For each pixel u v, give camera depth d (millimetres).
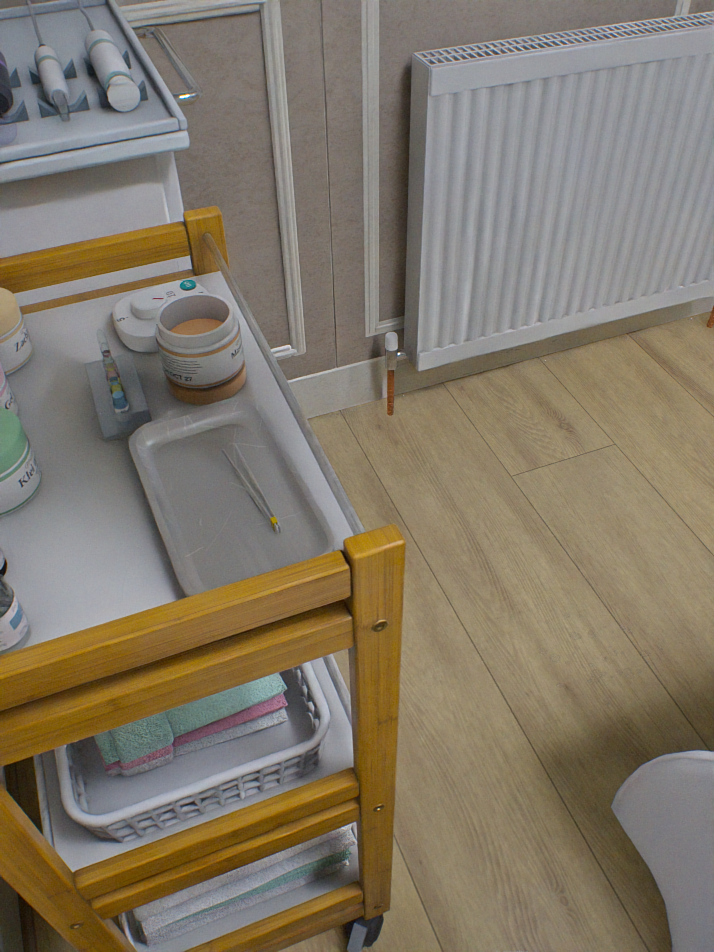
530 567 1477
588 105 1394
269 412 669
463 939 1051
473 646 1363
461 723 1266
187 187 1323
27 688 453
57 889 634
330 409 1774
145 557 564
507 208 1478
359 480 1636
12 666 443
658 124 1476
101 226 835
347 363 1708
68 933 701
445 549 1509
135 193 825
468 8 1293
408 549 1511
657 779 554
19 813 555
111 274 875
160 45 972
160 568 557
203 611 468
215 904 921
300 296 1541
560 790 1189
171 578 551
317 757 756
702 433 1719
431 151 1343
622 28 1362
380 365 1742
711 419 1750
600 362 1892
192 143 1278
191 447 638
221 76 1225
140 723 731
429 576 1466
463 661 1343
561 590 1441
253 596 475
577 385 1835
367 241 1521
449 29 1306
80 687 494
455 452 1689
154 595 542
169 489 606
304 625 524
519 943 1046
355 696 606
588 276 1667
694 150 1549
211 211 781
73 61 914
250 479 613
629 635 1373
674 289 1789
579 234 1586
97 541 575
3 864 576
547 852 1127
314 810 716
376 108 1350
